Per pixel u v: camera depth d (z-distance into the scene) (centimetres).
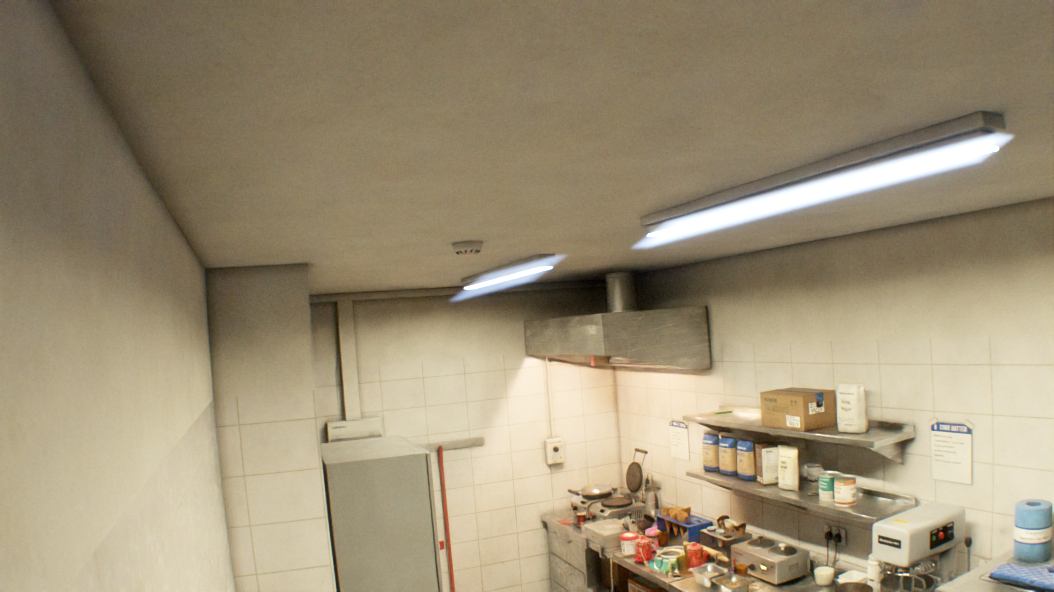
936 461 269.3
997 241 238.4
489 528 494.8
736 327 397.7
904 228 282.0
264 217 166.1
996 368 241.6
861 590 275.7
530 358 513.9
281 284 268.6
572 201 180.9
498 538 496.8
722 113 107.6
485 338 502.4
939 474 267.6
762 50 80.6
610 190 169.0
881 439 271.9
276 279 268.0
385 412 473.6
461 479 489.8
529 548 504.8
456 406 491.8
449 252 275.8
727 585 327.9
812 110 107.2
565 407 521.6
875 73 89.0
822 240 329.8
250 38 66.5
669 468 471.5
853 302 313.3
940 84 93.1
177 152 102.9
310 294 449.8
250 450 260.3
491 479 497.7
